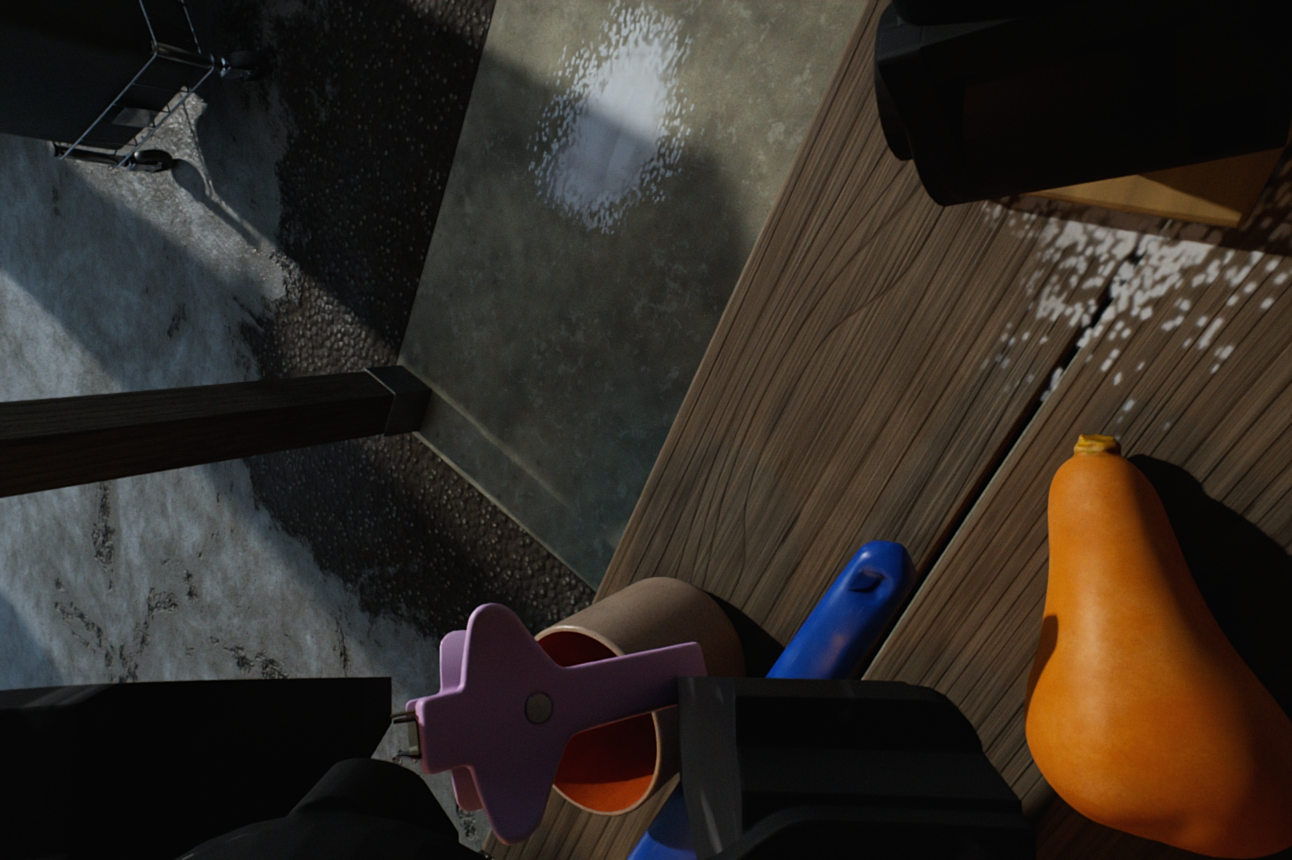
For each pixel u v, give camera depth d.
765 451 0.370
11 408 1.185
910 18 0.155
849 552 0.354
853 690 0.102
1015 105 0.167
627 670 0.172
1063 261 0.295
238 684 0.131
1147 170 0.177
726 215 1.257
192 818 0.123
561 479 1.517
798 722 0.100
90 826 0.107
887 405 0.336
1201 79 0.150
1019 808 0.088
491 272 1.552
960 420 0.321
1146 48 0.153
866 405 0.341
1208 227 0.272
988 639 0.326
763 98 1.201
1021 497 0.312
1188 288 0.277
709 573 0.396
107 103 1.809
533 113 1.446
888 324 0.332
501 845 0.506
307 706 0.148
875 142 0.327
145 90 1.800
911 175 0.320
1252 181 0.253
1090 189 0.274
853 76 0.329
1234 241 0.269
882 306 0.333
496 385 1.582
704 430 0.387
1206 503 0.281
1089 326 0.301
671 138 1.295
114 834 0.111
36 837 0.105
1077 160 0.173
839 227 0.339
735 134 1.233
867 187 0.330
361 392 1.576
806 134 0.342
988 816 0.087
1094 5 0.140
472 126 1.531
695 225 1.289
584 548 1.506
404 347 1.719
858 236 0.335
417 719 0.152
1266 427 0.270
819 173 0.341
